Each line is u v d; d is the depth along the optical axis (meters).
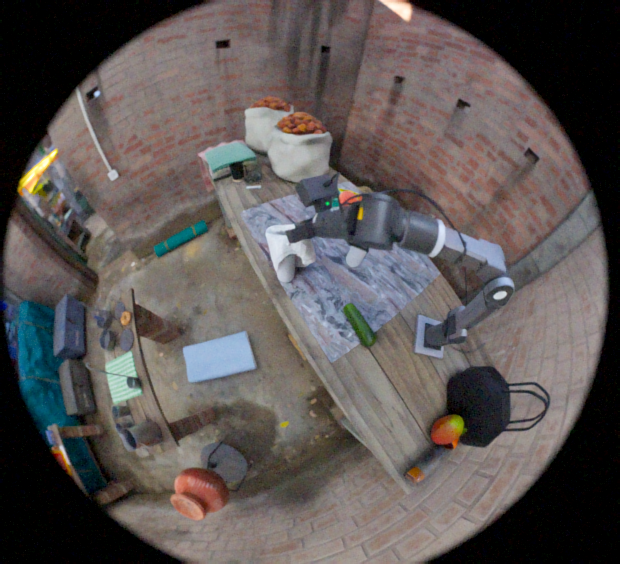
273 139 0.729
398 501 0.262
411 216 0.198
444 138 0.894
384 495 0.331
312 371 1.365
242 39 0.373
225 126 1.123
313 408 1.224
